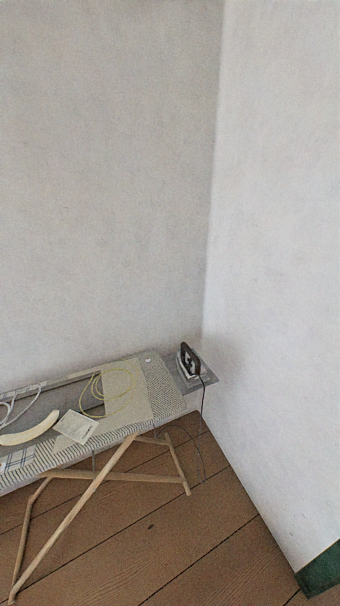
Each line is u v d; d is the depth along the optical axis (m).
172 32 0.574
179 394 0.720
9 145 0.540
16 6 0.452
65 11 0.482
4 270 0.657
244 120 0.626
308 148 0.474
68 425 0.621
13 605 0.781
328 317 0.507
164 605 0.771
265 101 0.550
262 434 0.853
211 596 0.787
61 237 0.682
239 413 0.991
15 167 0.563
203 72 0.644
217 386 1.156
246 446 0.991
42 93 0.524
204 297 1.066
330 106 0.420
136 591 0.802
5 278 0.668
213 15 0.594
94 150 0.618
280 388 0.706
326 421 0.568
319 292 0.515
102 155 0.631
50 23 0.481
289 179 0.530
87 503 1.053
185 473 1.162
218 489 1.090
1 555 0.899
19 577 0.842
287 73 0.484
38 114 0.537
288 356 0.646
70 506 1.044
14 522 0.996
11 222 0.612
